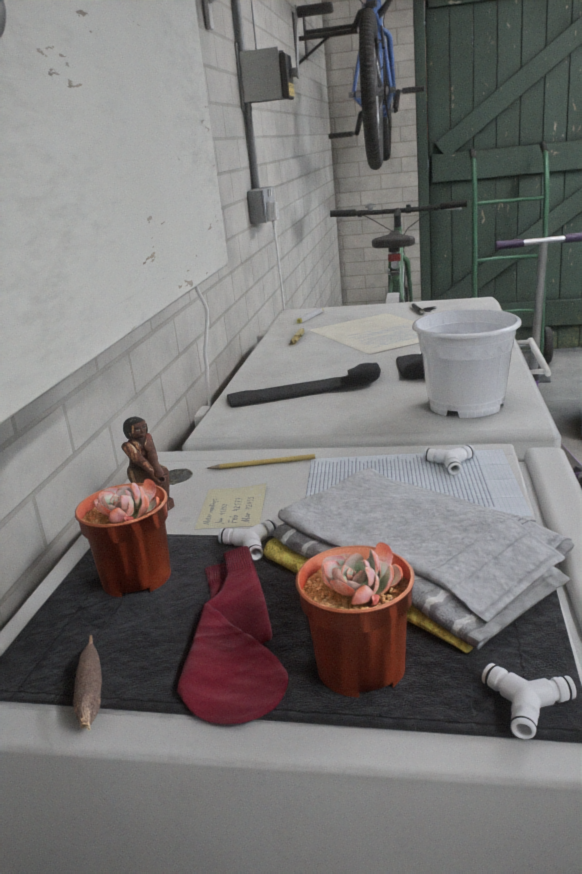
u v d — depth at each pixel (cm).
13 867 59.1
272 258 220.2
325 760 49.4
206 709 54.2
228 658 59.0
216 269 85.9
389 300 252.6
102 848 56.2
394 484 79.3
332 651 52.9
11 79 43.5
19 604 79.7
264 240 209.7
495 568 63.2
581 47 348.3
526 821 47.6
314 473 92.2
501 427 102.5
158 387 123.0
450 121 370.8
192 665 57.8
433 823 49.1
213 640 60.9
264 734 52.1
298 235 268.3
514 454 91.8
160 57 69.0
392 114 367.0
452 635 58.1
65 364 49.1
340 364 139.1
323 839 51.5
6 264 42.5
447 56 359.5
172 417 129.4
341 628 50.9
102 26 56.4
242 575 69.1
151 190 65.8
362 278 401.8
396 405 115.1
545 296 396.2
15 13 44.2
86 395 96.8
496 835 48.5
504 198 380.4
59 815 55.5
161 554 69.9
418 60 356.5
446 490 84.3
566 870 48.6
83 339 51.8
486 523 68.3
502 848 48.9
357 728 51.8
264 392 125.2
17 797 55.5
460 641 57.5
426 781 47.7
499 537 66.5
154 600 68.6
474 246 361.4
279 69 182.4
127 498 67.6
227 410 121.0
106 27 57.1
